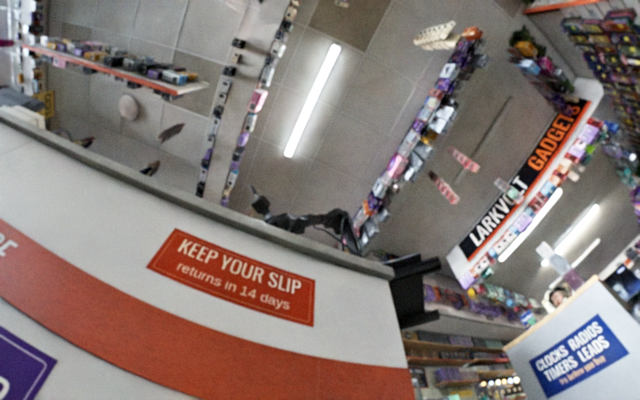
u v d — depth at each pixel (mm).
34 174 322
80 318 215
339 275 513
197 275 365
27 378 132
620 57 881
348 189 2703
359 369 338
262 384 267
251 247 472
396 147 2409
